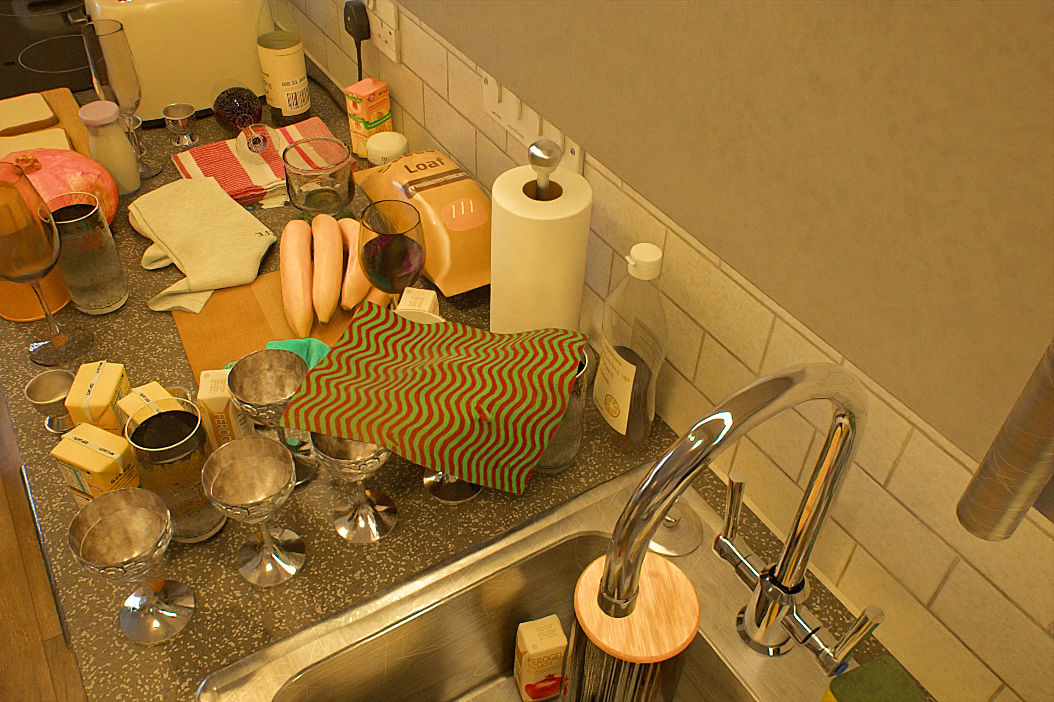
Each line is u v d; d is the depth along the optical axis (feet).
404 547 2.800
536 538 2.832
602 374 3.049
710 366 2.902
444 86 3.903
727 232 0.959
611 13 1.004
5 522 6.384
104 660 2.493
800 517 2.235
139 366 3.354
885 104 0.734
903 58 0.706
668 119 0.980
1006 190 0.669
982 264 0.707
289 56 4.421
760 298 2.579
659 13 0.935
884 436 2.340
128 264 3.805
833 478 2.096
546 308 3.038
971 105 0.670
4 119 4.440
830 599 2.713
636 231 3.007
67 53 5.210
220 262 3.722
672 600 2.400
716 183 0.948
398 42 4.139
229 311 3.586
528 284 2.970
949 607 2.346
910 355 0.800
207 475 2.489
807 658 2.559
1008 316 0.703
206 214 3.950
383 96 4.363
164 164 4.397
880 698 2.366
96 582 2.673
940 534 2.287
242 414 2.855
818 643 2.380
